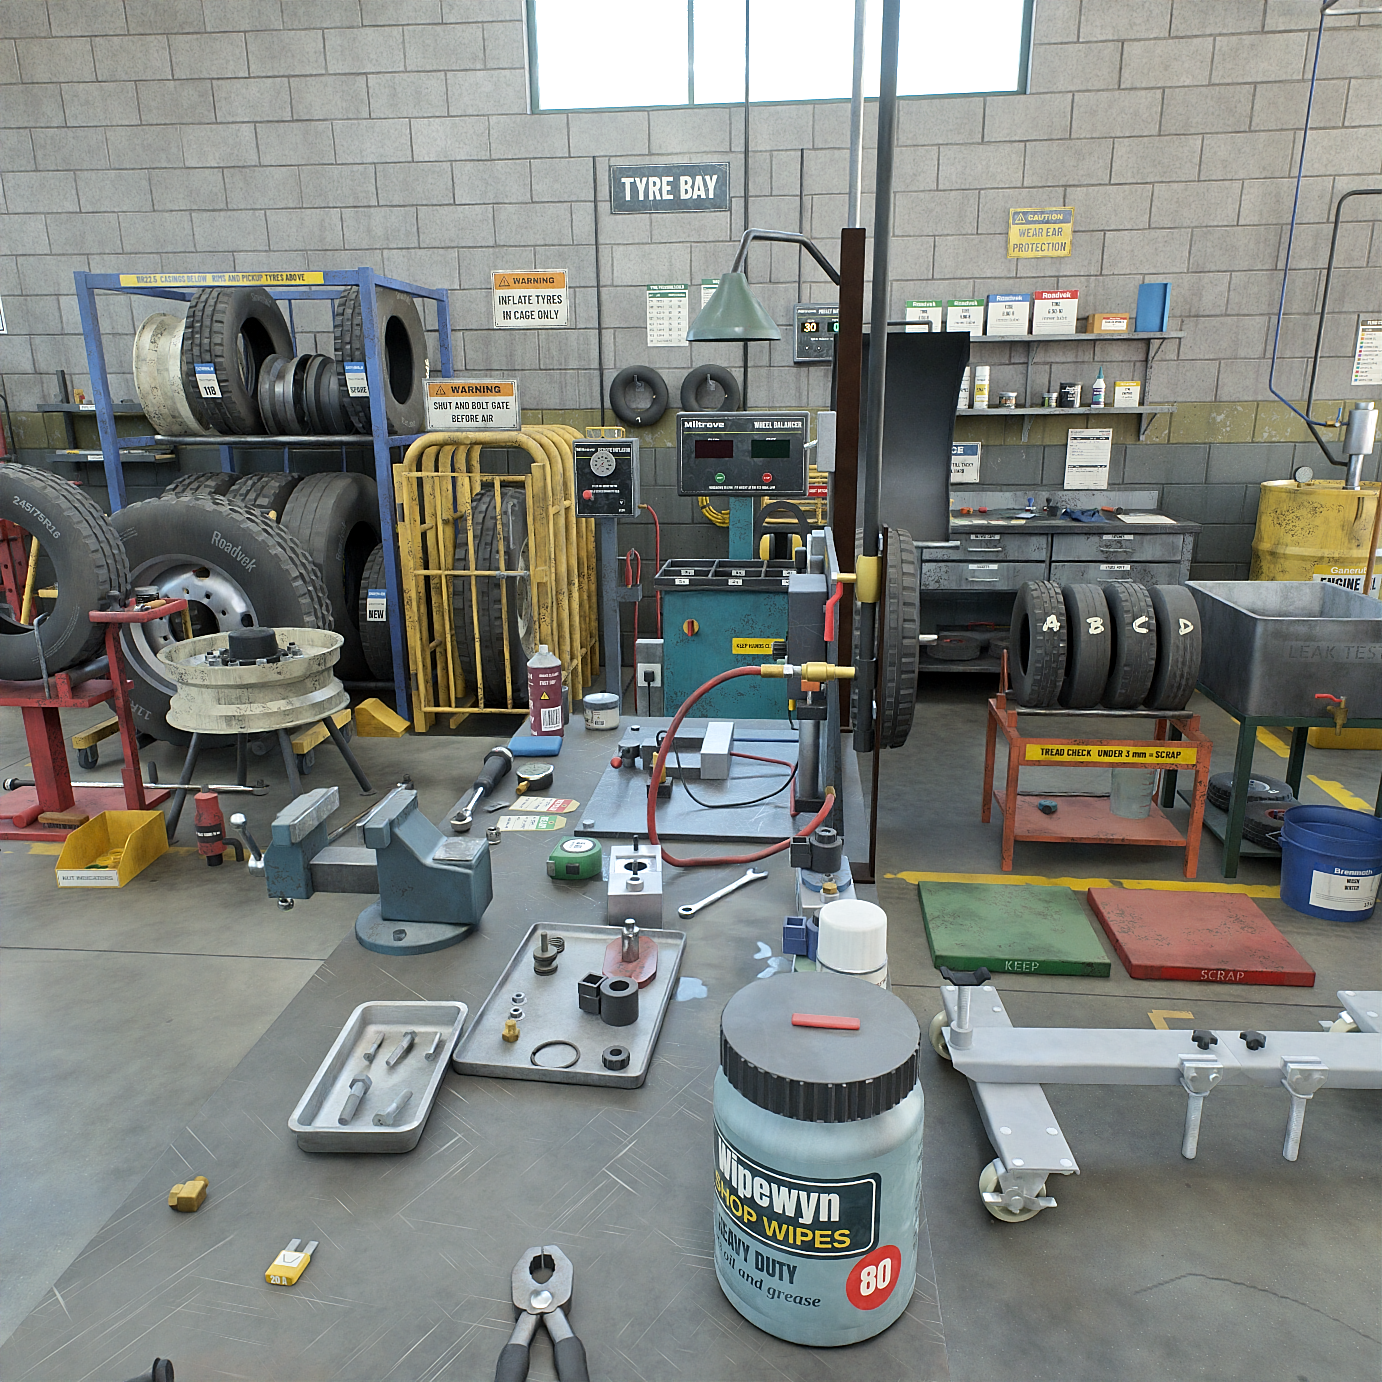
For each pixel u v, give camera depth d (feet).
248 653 12.198
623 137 17.421
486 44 17.270
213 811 11.482
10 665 12.212
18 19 17.908
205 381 16.076
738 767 6.417
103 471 19.845
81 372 19.387
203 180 18.279
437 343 18.600
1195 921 9.917
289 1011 4.010
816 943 3.862
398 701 16.559
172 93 17.959
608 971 4.167
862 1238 2.499
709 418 11.856
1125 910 10.132
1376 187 16.548
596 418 18.660
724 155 17.342
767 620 10.966
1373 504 15.667
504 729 16.178
